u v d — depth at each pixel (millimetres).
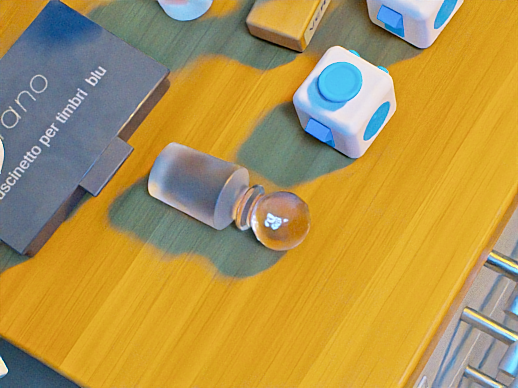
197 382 463
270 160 492
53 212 483
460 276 459
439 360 668
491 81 486
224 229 484
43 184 489
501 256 523
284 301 468
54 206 484
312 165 487
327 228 476
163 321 475
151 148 504
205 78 512
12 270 496
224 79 510
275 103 501
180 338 471
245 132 499
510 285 817
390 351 453
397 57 498
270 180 488
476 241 463
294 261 474
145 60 501
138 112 495
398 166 480
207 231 486
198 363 466
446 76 490
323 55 505
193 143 501
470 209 468
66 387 1252
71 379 475
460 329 686
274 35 497
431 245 465
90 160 489
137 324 477
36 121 500
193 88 511
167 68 498
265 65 508
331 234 475
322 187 483
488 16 497
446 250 463
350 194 480
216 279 477
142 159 503
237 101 505
